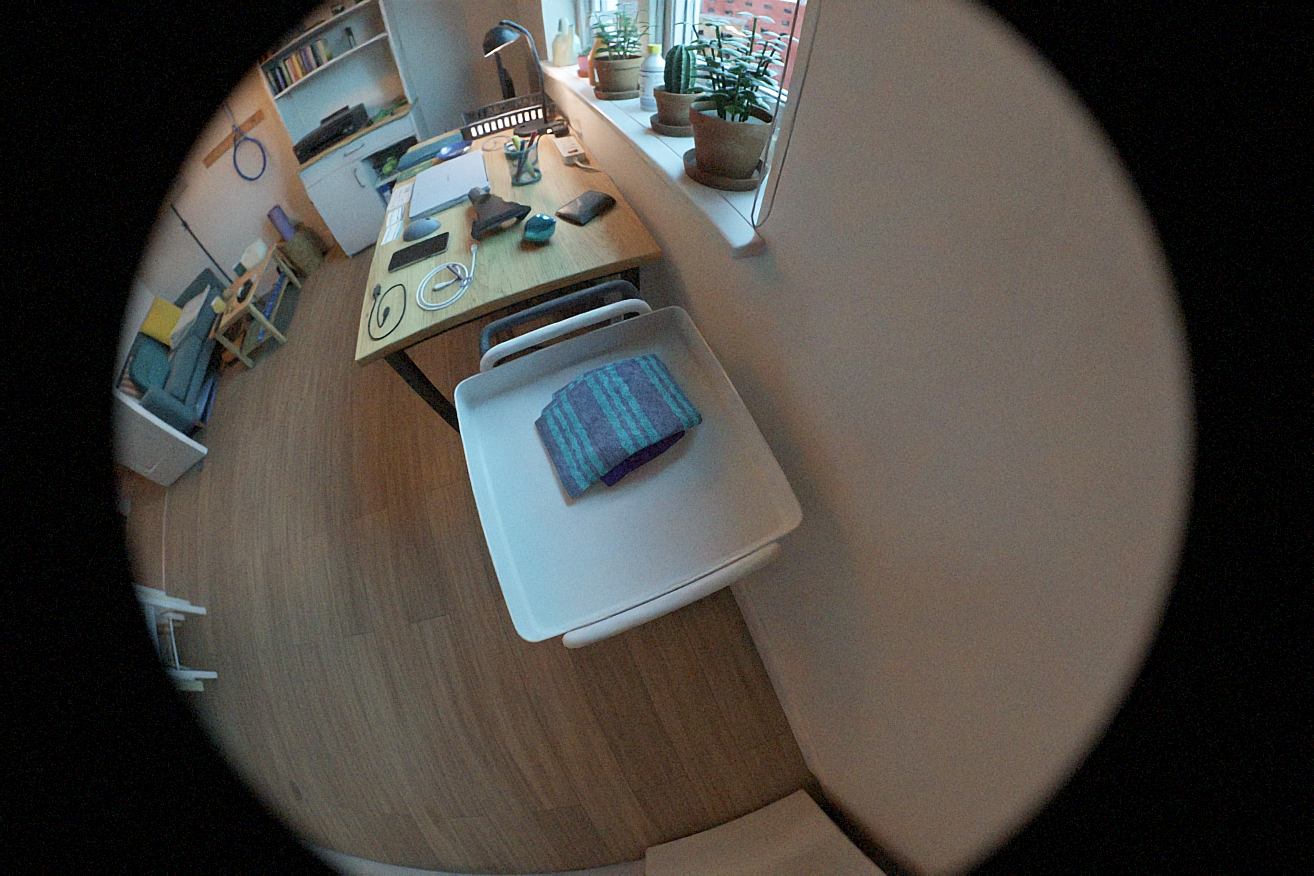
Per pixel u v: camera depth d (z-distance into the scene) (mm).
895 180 188
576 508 436
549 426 461
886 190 200
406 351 1426
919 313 224
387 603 992
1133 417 77
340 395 1331
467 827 653
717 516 436
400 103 1234
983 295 164
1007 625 184
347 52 708
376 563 1047
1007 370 164
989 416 188
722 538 425
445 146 861
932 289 203
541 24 814
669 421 431
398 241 665
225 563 929
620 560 412
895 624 348
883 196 206
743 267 447
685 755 841
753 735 866
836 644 513
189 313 1057
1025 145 85
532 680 932
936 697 275
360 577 1018
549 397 498
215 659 688
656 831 709
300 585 967
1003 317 155
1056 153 69
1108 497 99
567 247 624
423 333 556
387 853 496
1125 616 73
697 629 1017
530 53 1219
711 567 406
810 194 277
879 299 259
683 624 1023
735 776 803
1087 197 66
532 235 593
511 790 752
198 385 1137
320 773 614
